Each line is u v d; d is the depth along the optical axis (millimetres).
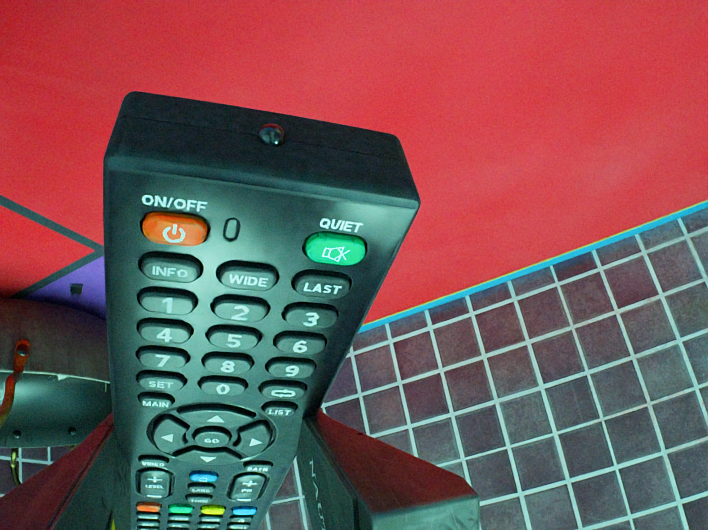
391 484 104
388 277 549
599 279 578
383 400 640
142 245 95
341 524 111
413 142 365
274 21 259
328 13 260
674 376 514
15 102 265
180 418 136
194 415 133
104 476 126
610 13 286
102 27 239
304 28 266
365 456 117
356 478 107
